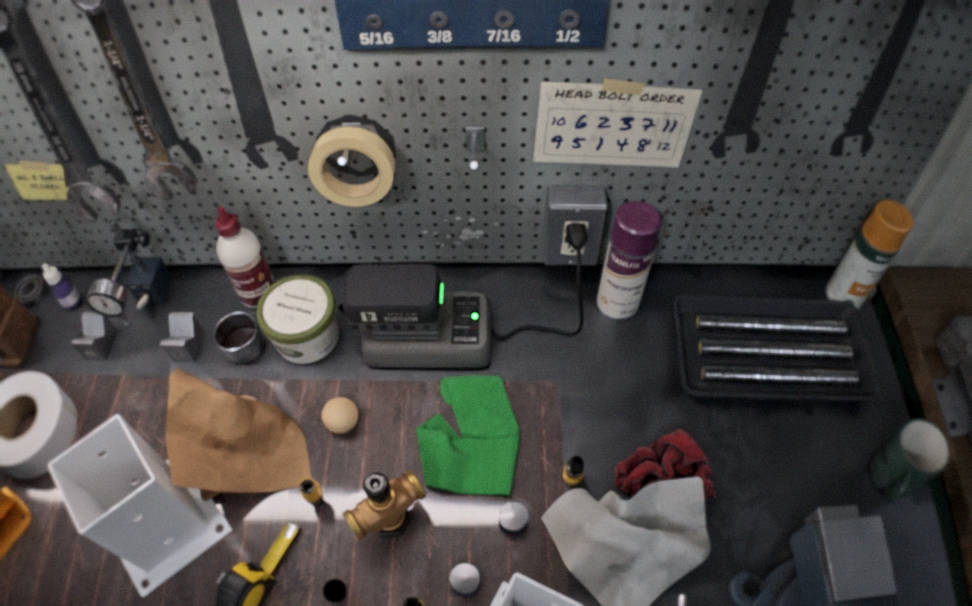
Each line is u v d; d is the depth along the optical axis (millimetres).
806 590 717
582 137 861
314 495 825
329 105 826
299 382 981
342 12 705
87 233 1028
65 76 773
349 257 1074
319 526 855
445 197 960
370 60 771
